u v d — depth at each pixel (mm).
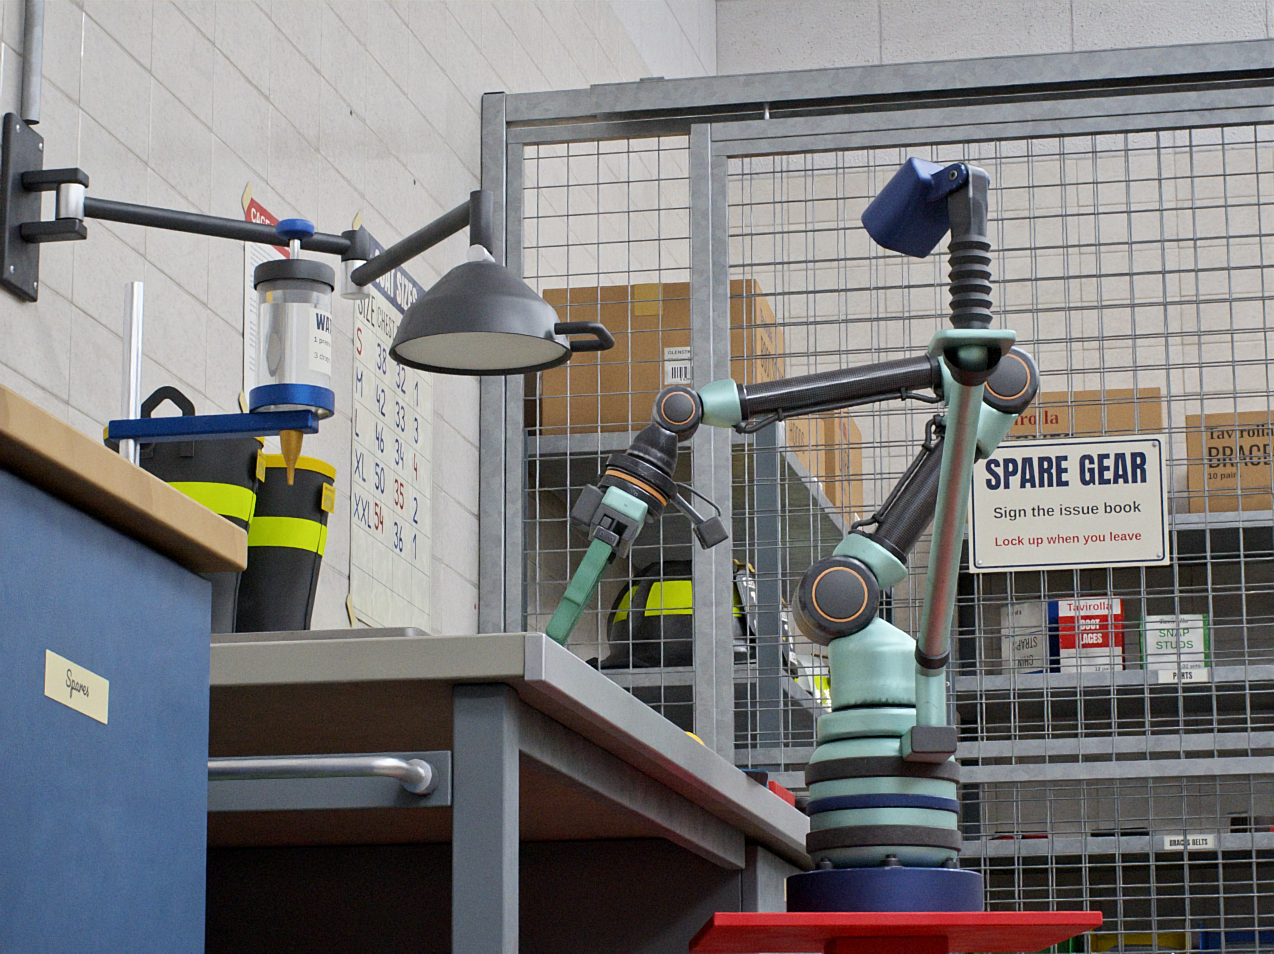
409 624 4800
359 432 4592
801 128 5187
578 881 3405
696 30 7418
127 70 3733
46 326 3454
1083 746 4984
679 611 5425
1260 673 6680
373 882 3449
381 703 2447
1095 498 4974
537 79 5802
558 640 2951
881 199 2640
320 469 3641
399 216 4855
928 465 3026
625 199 6524
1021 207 7447
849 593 2972
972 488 5015
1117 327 7346
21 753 1818
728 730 5020
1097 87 5142
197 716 2111
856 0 7629
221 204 4045
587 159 6187
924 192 2620
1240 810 7074
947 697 6795
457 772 2336
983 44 7545
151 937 2007
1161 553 4936
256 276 2618
